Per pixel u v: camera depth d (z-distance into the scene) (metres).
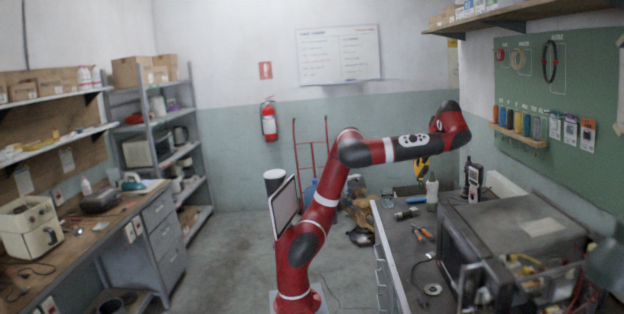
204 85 3.487
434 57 3.653
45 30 1.666
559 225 0.885
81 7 2.042
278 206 1.115
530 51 1.351
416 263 1.213
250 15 3.383
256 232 3.314
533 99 1.372
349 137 1.163
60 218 1.682
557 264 0.785
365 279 2.473
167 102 3.204
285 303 1.218
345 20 3.488
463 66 2.191
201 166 3.668
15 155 1.289
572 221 0.893
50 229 1.262
